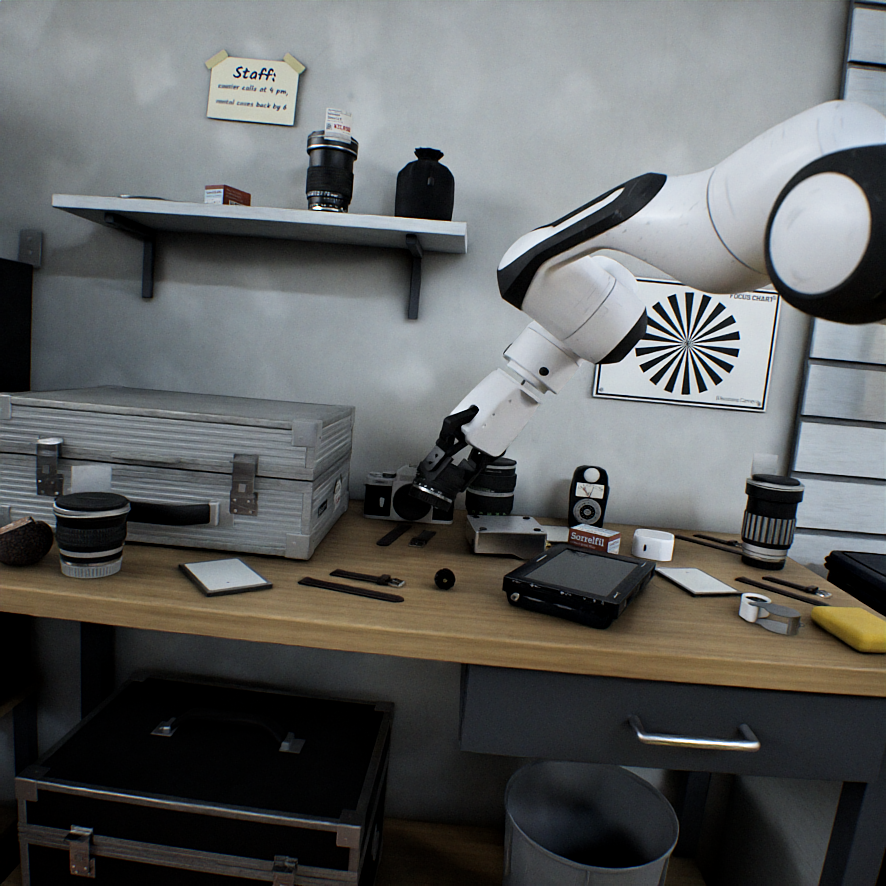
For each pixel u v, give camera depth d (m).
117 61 1.090
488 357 1.130
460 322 1.124
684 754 0.643
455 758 1.223
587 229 0.611
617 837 0.990
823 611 0.712
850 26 1.028
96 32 1.085
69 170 1.116
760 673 0.618
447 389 1.139
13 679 1.125
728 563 0.950
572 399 1.133
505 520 0.944
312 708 1.040
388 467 1.159
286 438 0.777
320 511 0.843
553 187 1.091
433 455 0.845
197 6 1.075
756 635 0.680
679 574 0.860
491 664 0.626
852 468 1.105
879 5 1.020
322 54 1.078
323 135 0.975
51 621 1.220
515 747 0.649
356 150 1.009
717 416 1.127
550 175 1.089
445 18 1.064
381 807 1.042
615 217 0.579
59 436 0.782
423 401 1.143
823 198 0.351
